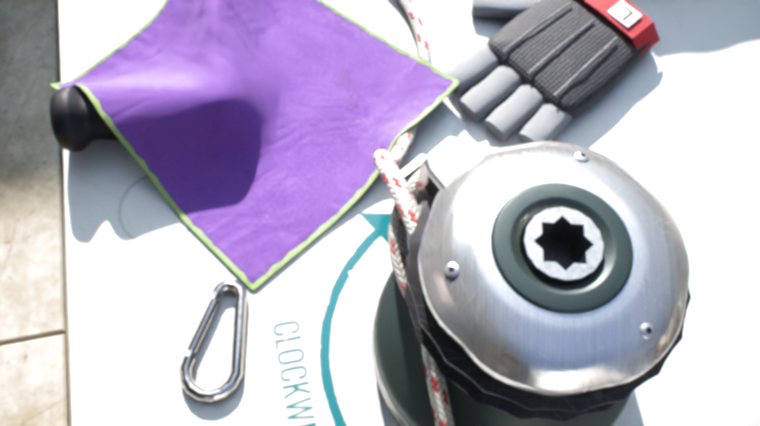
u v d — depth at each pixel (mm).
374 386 455
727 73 557
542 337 296
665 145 529
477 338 302
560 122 523
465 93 548
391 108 535
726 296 481
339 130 532
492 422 390
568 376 295
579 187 322
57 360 1317
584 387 298
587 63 531
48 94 1563
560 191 321
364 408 450
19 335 1338
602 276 304
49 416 1275
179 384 456
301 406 450
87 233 499
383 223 502
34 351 1324
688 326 472
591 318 298
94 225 502
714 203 510
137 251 493
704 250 495
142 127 495
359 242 497
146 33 569
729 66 559
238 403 451
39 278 1385
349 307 477
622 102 545
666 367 461
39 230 1428
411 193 370
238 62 523
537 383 297
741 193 513
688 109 543
